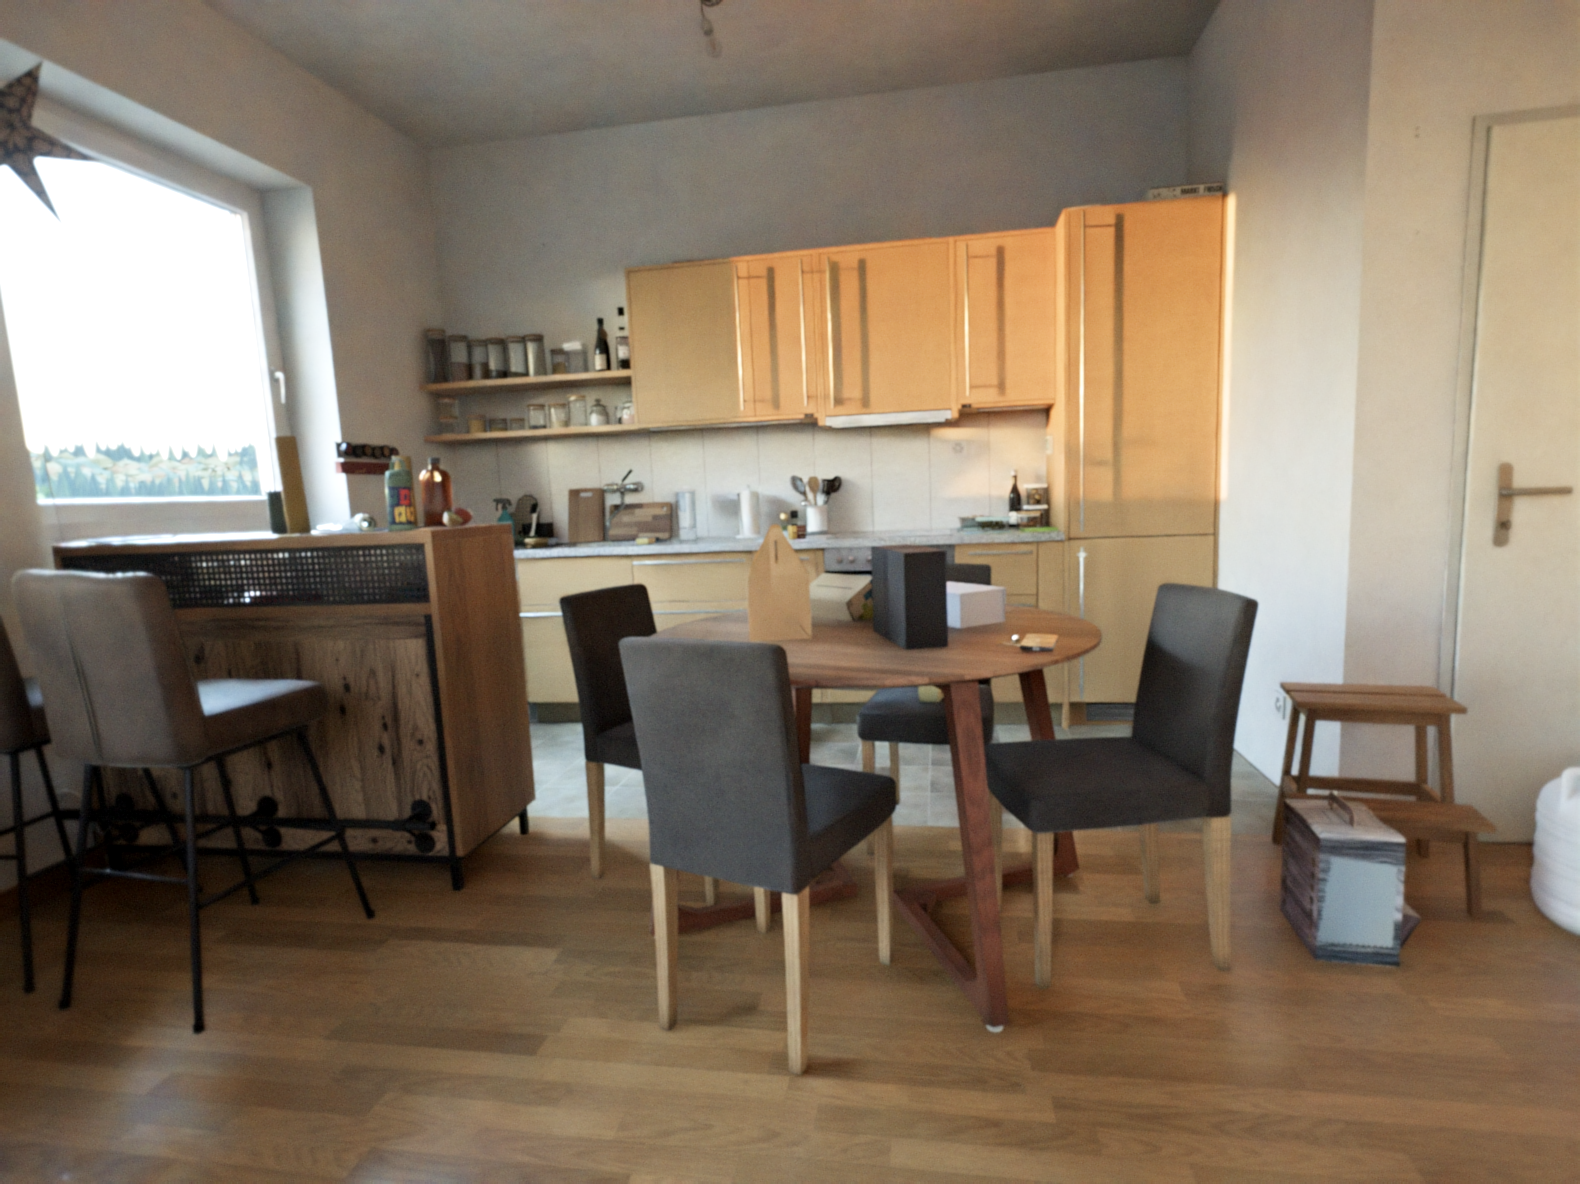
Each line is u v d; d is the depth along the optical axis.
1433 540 2.438
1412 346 2.377
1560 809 1.990
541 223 4.518
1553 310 2.283
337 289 3.859
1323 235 2.599
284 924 2.335
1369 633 2.502
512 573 2.786
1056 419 3.860
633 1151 1.468
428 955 2.140
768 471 4.492
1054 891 2.329
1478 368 2.333
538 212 4.513
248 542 2.443
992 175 4.107
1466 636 2.433
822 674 1.695
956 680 1.641
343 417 3.881
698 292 4.082
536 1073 1.680
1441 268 2.338
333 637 2.443
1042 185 4.075
